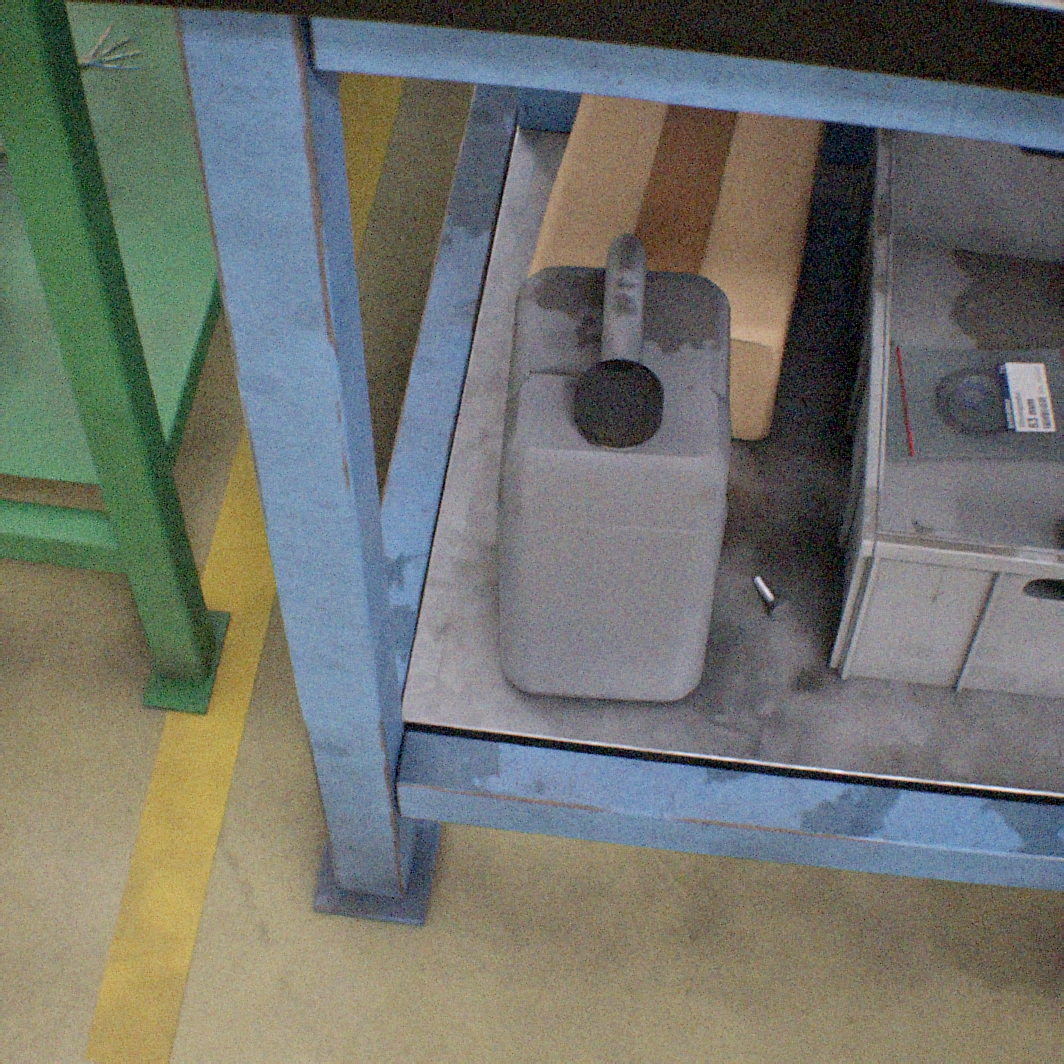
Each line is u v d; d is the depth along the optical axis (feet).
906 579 3.931
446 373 4.718
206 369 5.511
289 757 4.849
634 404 3.490
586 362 3.853
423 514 4.497
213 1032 4.451
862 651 4.182
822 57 2.192
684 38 2.199
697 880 4.674
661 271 4.381
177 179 5.025
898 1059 4.420
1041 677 4.174
